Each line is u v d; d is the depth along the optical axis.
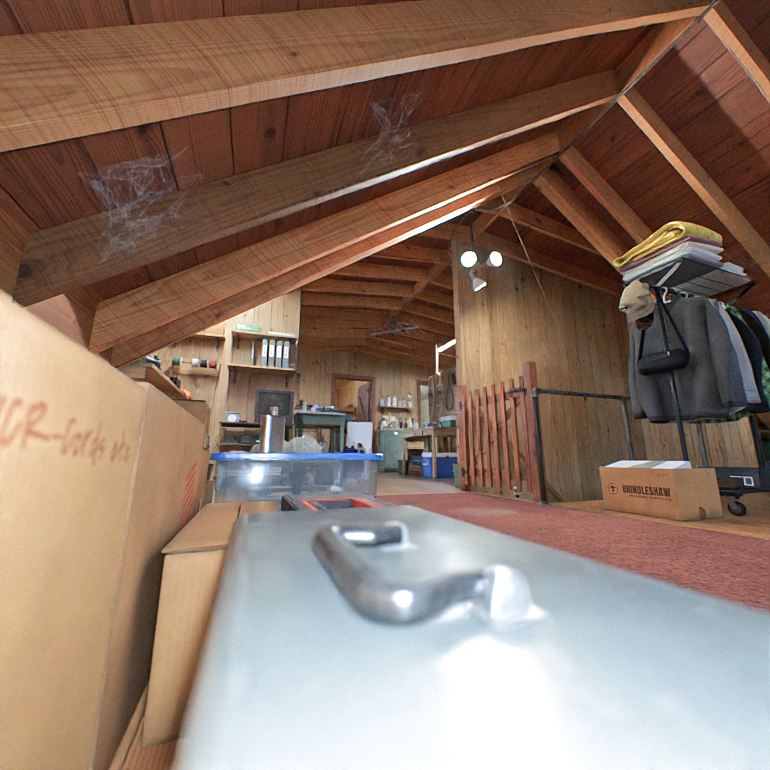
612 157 2.621
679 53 2.060
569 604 0.150
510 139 2.300
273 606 0.147
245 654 0.111
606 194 2.727
